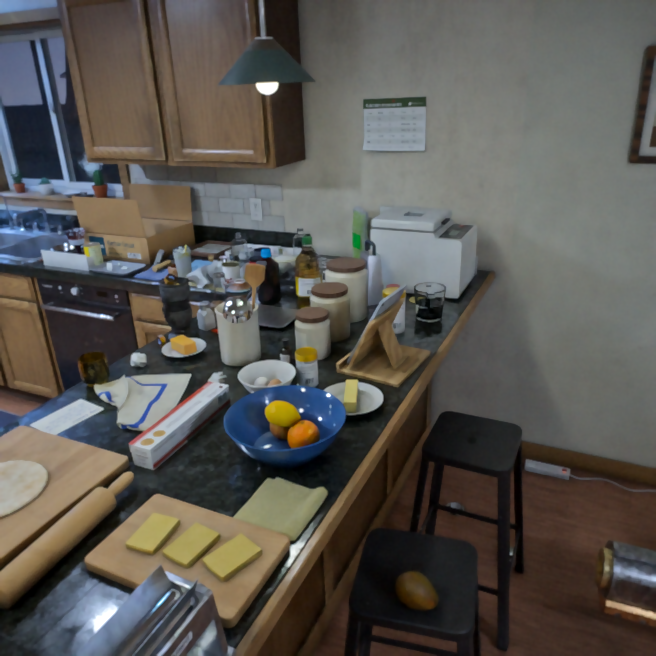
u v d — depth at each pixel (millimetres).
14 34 3347
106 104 2699
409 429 2637
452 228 2294
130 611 778
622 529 2335
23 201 3636
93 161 2881
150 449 1284
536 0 2095
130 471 1304
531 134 2265
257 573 991
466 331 2693
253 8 2221
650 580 1629
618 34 2028
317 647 1899
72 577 1026
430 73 2341
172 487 1247
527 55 2171
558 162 2261
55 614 955
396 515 2457
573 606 2008
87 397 1625
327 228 2803
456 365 2780
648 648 1852
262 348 1882
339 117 2572
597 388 2528
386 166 2563
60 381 3171
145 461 1305
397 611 1248
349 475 1262
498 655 1849
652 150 2108
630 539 2284
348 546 2087
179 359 1829
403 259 2245
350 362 1680
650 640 1878
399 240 2223
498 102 2273
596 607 2001
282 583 997
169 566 1013
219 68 2383
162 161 2700
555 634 1911
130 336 2788
